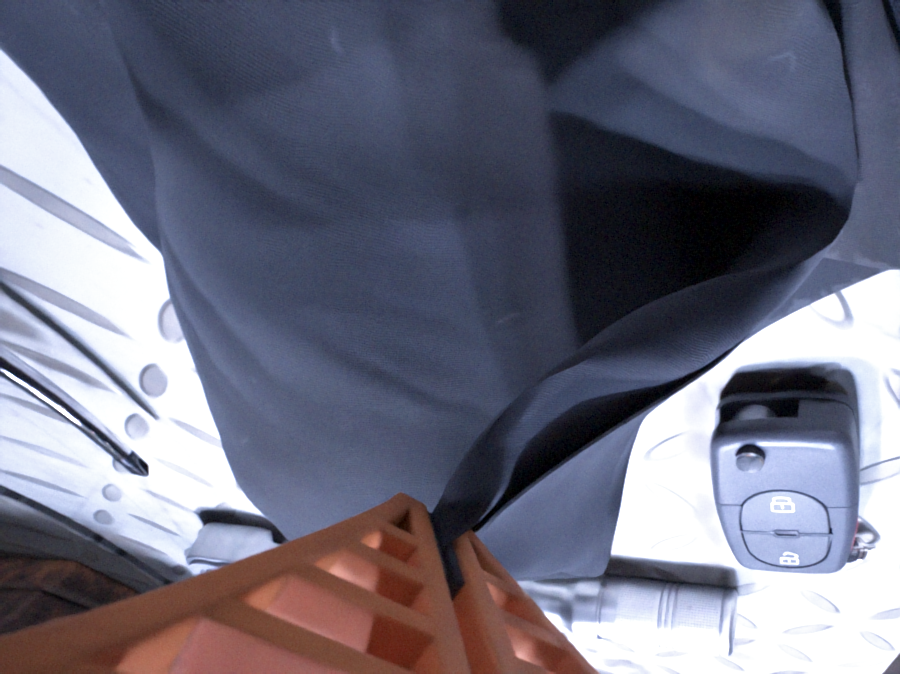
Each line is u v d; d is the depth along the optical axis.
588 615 0.259
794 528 0.186
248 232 0.102
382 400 0.117
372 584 0.060
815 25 0.083
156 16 0.088
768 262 0.115
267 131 0.094
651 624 0.254
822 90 0.093
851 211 0.113
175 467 0.269
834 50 0.088
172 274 0.119
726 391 0.170
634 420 0.105
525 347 0.127
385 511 0.076
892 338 0.147
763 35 0.080
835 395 0.159
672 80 0.090
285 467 0.123
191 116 0.094
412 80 0.091
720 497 0.181
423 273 0.110
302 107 0.092
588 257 0.124
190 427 0.238
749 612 0.283
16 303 0.197
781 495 0.174
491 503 0.091
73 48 0.120
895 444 0.176
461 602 0.070
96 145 0.135
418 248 0.108
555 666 0.070
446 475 0.128
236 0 0.084
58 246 0.173
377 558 0.061
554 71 0.091
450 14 0.084
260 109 0.092
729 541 0.201
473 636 0.062
